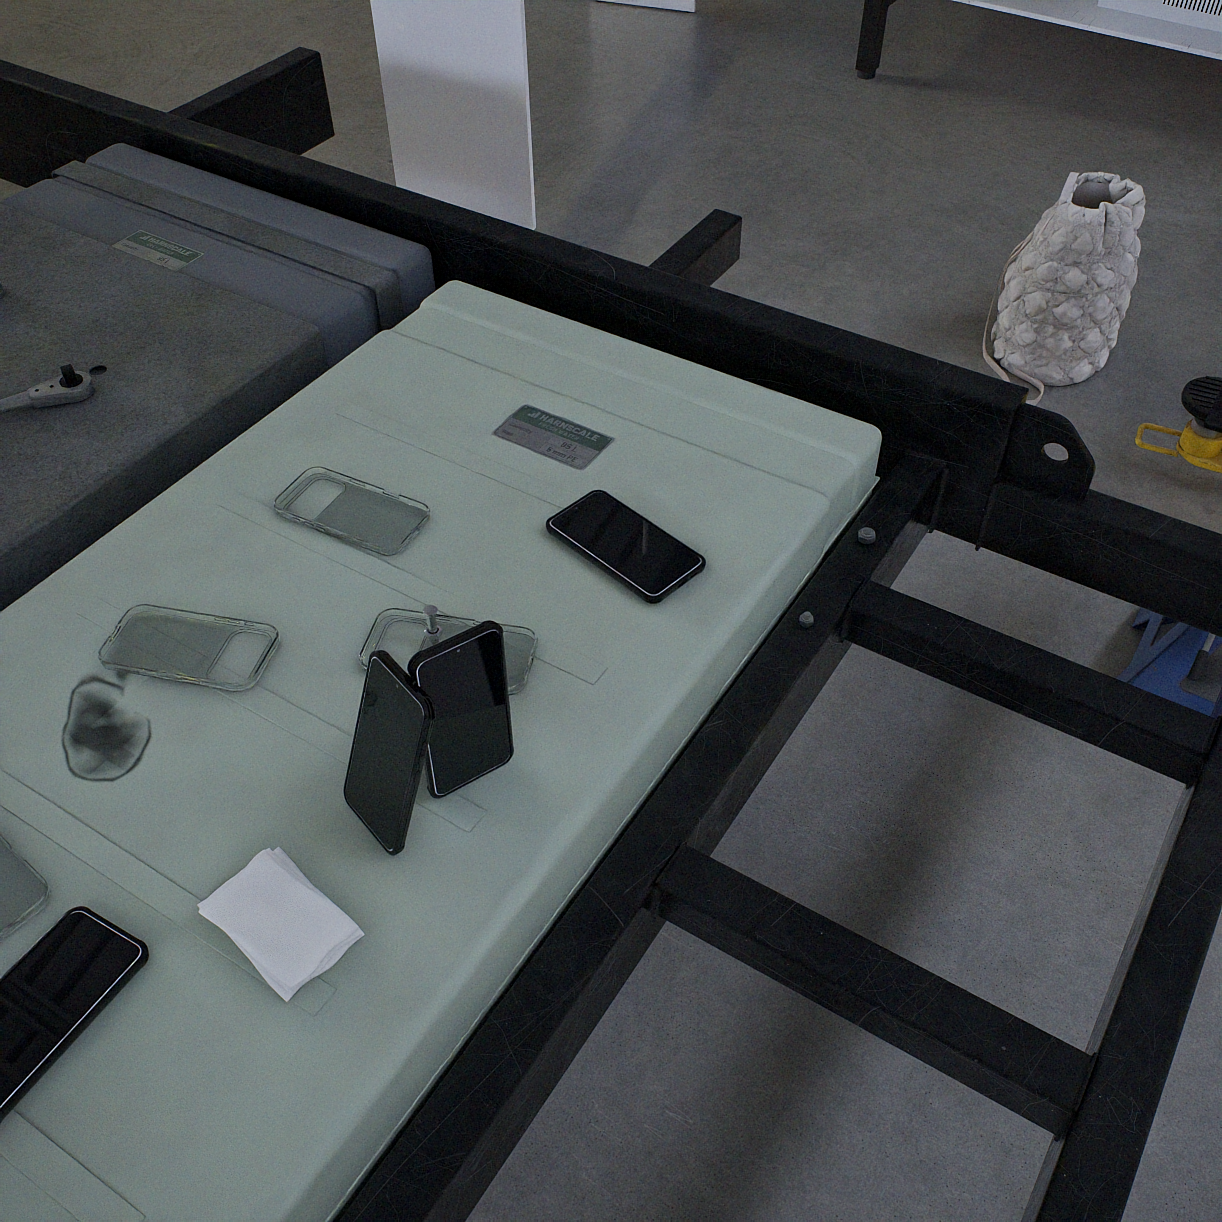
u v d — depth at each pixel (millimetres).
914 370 1345
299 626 1116
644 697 1055
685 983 1483
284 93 2064
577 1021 971
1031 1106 906
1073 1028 1443
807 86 3262
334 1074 826
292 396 1453
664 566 1153
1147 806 1661
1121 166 2944
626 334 1529
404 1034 847
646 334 1511
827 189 2867
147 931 902
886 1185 1320
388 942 894
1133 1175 850
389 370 1396
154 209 1668
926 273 2609
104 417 1326
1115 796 1672
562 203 2822
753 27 3543
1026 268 2229
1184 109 3162
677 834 1046
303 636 1108
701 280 1802
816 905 1556
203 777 999
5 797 985
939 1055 932
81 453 1283
